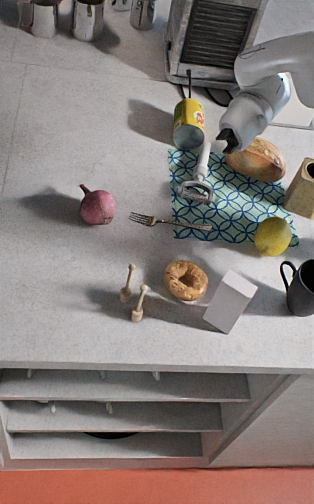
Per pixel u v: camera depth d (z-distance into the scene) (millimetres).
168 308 926
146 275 962
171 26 1346
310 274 952
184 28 1225
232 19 1225
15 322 853
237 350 899
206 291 965
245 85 843
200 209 1093
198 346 890
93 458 1432
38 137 1137
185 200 1101
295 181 1105
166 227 1045
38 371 1085
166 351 872
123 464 1548
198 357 877
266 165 1129
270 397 1078
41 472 1538
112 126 1208
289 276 1026
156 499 1552
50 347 837
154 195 1094
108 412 1239
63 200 1038
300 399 1058
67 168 1095
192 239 1037
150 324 899
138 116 1249
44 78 1272
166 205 1083
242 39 1262
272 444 1339
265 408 1101
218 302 868
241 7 1192
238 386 1150
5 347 823
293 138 1312
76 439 1451
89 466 1545
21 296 885
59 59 1332
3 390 1046
